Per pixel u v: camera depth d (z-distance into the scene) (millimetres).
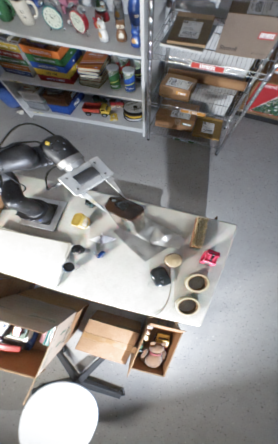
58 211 1014
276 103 1789
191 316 898
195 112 1418
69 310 1263
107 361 1476
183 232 999
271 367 1458
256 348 1494
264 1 887
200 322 890
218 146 1962
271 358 1474
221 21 1141
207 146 1961
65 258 934
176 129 1823
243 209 1795
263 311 1569
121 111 1934
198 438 1352
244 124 2037
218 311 1575
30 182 1070
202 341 1514
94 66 1354
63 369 1459
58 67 1387
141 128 1877
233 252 1698
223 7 1087
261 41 949
